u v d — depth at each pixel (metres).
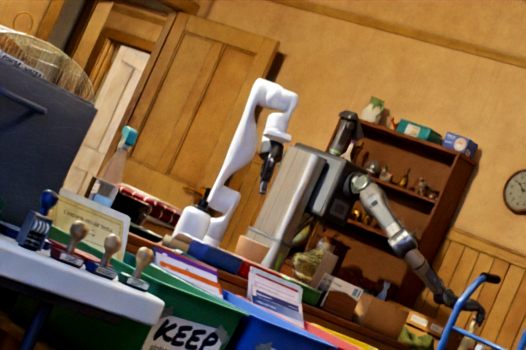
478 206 6.643
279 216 5.842
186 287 2.631
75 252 2.176
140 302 2.105
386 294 6.654
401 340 4.461
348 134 6.043
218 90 7.833
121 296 2.072
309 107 7.597
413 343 4.442
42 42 3.009
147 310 2.121
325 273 3.993
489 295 6.422
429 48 7.172
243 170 7.754
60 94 2.320
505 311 6.336
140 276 2.177
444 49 7.104
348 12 7.611
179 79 8.057
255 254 3.898
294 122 7.634
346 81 7.480
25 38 3.115
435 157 6.874
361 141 7.075
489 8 6.998
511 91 6.738
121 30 11.945
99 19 9.243
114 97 12.344
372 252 6.937
